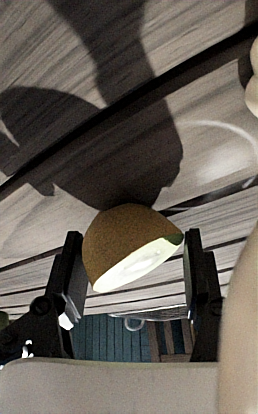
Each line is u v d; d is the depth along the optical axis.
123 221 0.124
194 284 0.115
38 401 0.076
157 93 0.092
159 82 0.092
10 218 0.168
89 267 0.122
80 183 0.136
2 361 0.103
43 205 0.154
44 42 0.070
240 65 0.079
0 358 0.102
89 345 2.634
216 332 0.099
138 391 0.078
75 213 0.162
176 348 2.473
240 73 0.081
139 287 0.344
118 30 0.068
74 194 0.144
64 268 0.125
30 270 0.270
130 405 0.074
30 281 0.311
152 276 0.291
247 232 0.192
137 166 0.125
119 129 0.105
